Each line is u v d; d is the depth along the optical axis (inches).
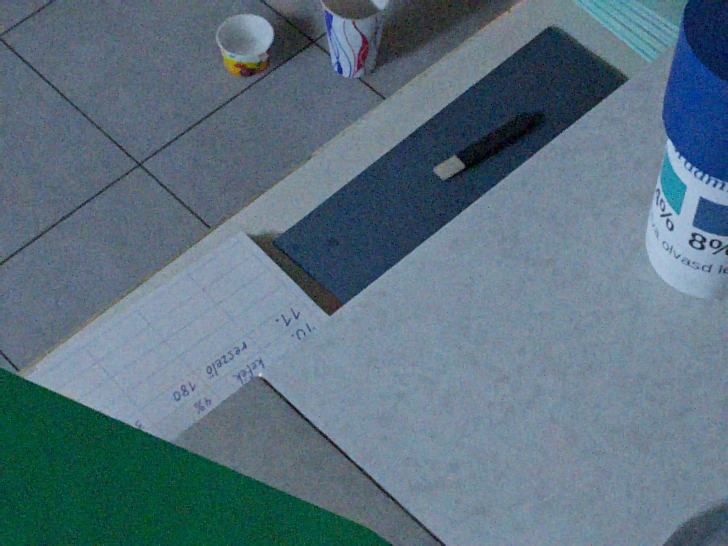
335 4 90.63
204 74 92.06
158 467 6.00
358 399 18.00
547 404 18.00
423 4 95.05
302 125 90.27
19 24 93.88
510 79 46.91
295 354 18.29
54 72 92.02
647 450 17.72
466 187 44.90
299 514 5.89
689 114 16.54
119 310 42.81
